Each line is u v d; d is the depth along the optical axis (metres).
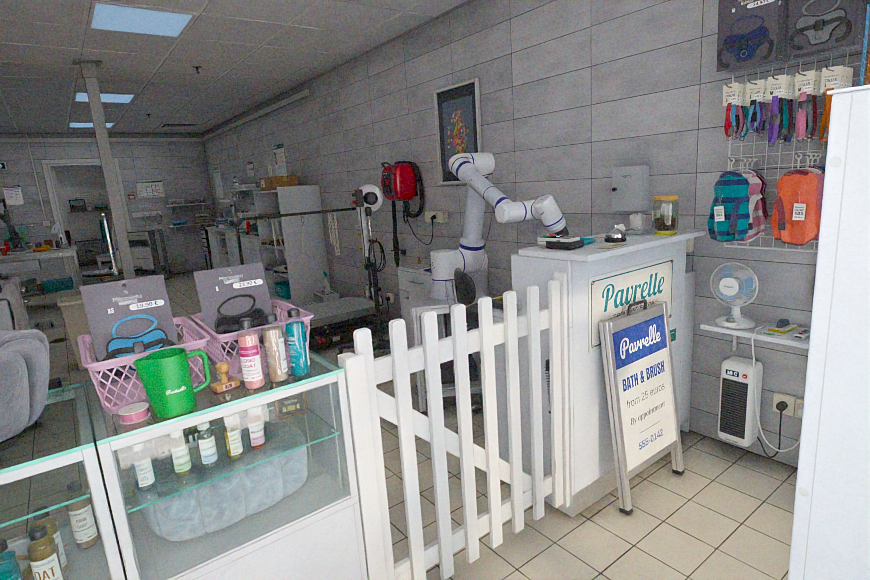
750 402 2.280
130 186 8.904
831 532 0.598
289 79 5.433
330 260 5.920
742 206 2.005
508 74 3.243
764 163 2.182
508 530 2.018
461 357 1.617
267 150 6.917
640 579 1.734
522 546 1.926
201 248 9.732
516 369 1.782
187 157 9.386
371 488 1.454
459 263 3.089
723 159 2.310
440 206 4.058
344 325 4.998
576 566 1.810
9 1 2.915
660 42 2.442
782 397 2.263
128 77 4.880
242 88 5.759
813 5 1.797
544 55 2.994
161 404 1.115
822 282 0.561
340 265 5.729
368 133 4.737
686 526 1.974
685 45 2.353
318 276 5.926
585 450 2.069
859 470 0.565
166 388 1.109
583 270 1.907
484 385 1.702
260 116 6.899
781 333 2.126
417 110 4.073
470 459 1.702
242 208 8.303
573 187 2.998
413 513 1.580
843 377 0.561
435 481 1.624
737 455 2.428
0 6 2.978
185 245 9.556
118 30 3.502
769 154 2.161
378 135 4.605
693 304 2.526
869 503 0.563
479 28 3.372
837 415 0.572
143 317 1.406
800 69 1.994
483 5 3.308
